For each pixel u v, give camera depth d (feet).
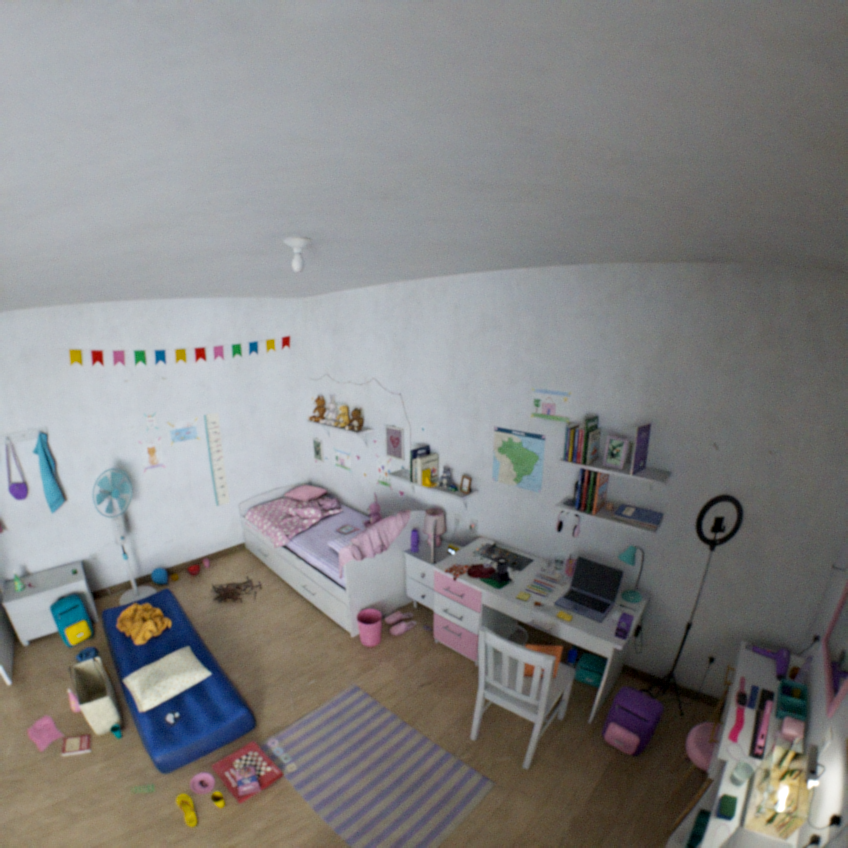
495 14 1.292
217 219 4.281
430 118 2.360
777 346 5.443
